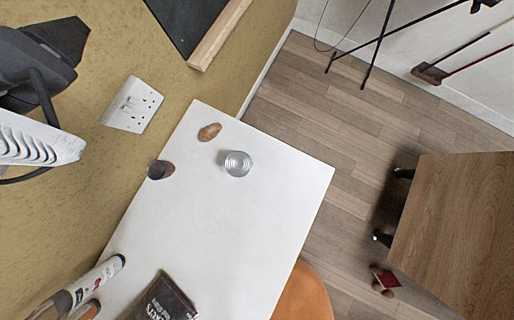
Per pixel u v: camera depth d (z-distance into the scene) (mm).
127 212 424
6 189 182
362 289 1035
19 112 78
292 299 822
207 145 457
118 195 388
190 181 439
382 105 1269
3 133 54
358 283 1042
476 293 492
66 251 310
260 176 442
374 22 1039
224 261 404
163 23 275
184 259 404
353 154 1197
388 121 1246
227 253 408
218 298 389
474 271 522
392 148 1207
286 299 835
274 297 390
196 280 396
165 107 401
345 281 1045
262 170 445
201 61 368
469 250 561
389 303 1019
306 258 1070
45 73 77
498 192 556
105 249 407
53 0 149
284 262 404
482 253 525
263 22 736
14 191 191
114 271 363
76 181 269
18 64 68
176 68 371
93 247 383
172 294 363
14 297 241
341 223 1111
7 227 198
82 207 304
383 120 1247
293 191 436
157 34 283
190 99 490
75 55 94
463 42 881
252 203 430
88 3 177
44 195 229
